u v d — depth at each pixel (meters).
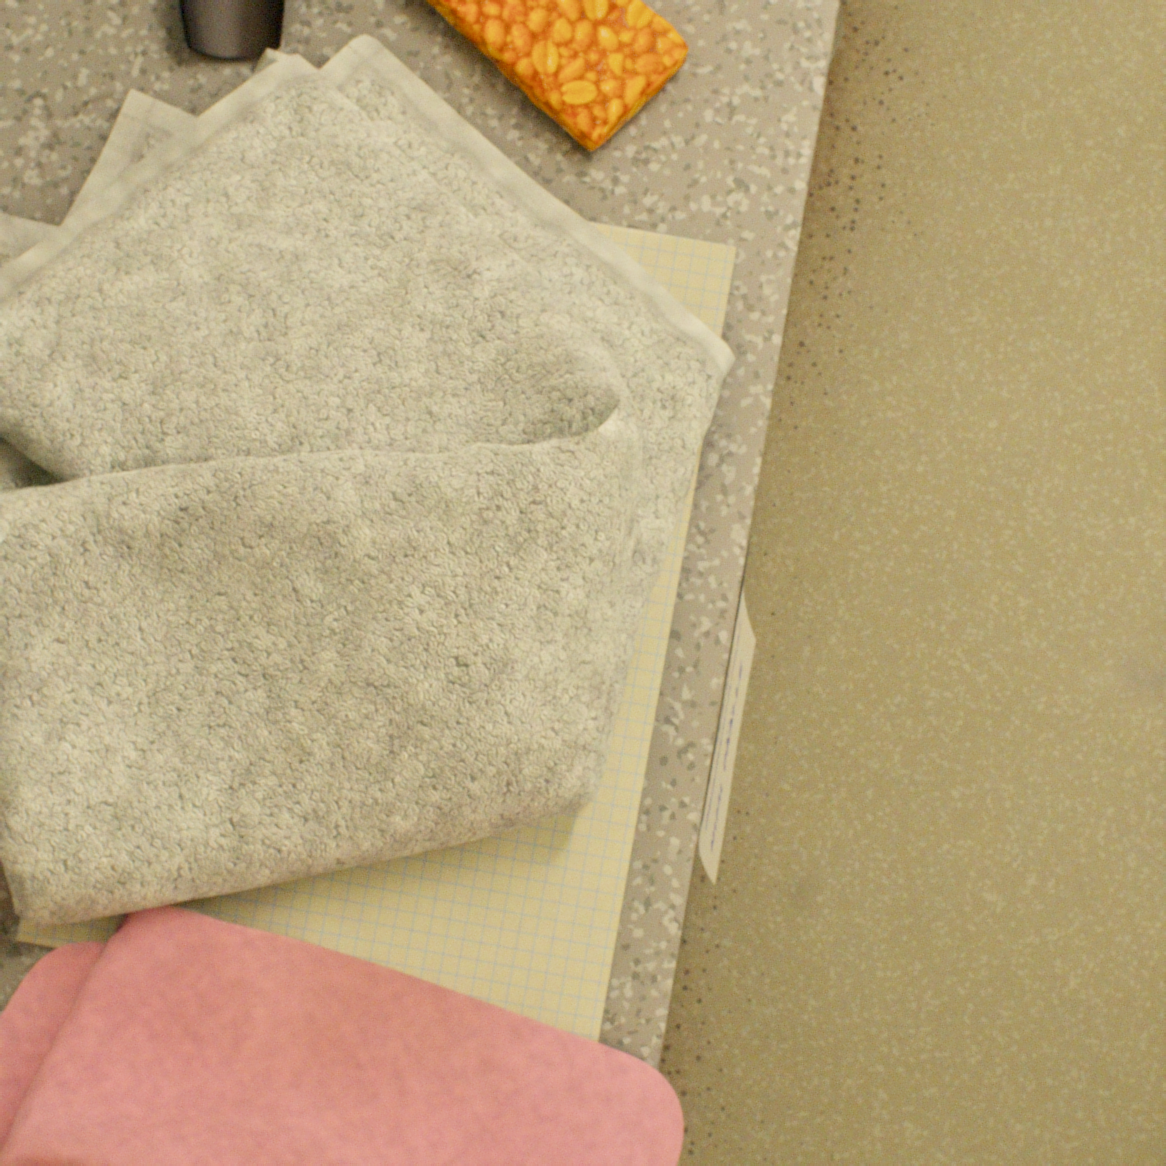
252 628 0.828
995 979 1.752
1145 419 1.821
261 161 0.875
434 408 0.840
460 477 0.808
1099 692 1.787
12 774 0.830
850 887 1.764
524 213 0.887
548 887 0.855
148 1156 0.814
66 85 0.908
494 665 0.812
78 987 0.850
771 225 0.896
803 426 1.823
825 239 1.847
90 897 0.830
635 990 0.849
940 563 1.804
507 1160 0.838
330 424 0.840
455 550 0.810
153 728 0.833
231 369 0.846
